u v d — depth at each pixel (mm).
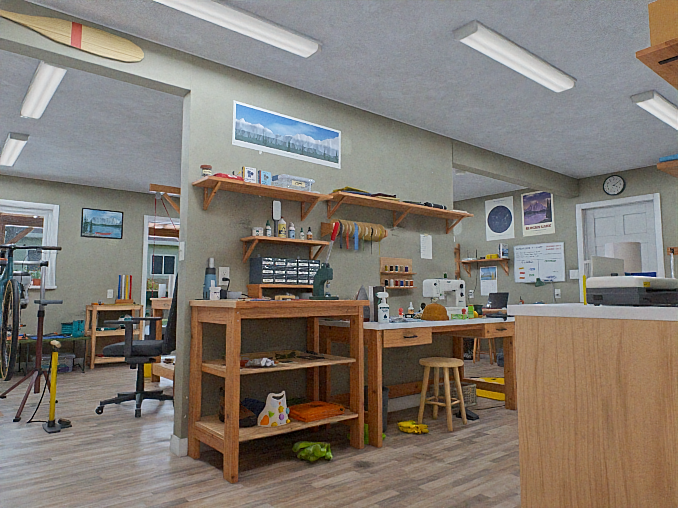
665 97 3734
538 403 1439
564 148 5033
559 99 3772
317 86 3537
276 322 3306
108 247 6805
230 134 3190
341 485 2390
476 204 7505
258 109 3338
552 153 5210
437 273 4412
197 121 3051
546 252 6576
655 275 1649
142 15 2639
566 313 1390
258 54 3067
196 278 2971
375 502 2194
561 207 6465
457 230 7753
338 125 3790
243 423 2658
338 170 3756
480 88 3571
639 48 2992
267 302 2570
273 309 2644
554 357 1410
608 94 3678
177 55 2989
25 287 4299
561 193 6106
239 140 3228
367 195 3643
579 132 4538
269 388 3234
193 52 3041
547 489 1403
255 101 3330
